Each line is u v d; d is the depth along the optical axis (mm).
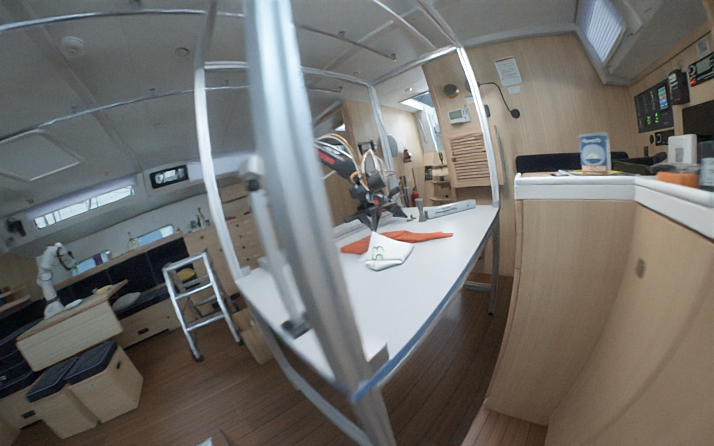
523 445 341
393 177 1392
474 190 1497
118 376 567
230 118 1644
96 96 411
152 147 1303
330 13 706
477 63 1045
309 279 173
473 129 1203
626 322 154
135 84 561
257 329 1121
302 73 881
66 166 573
